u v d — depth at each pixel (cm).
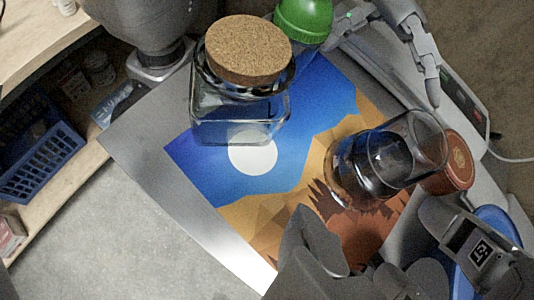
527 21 24.9
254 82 18.2
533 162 38.8
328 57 37.5
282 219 26.7
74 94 84.2
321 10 20.3
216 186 26.3
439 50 41.8
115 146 25.2
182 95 29.1
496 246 6.8
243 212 26.0
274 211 26.8
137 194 101.8
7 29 30.8
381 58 33.8
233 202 26.1
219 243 24.6
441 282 18.6
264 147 29.1
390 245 29.0
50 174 74.4
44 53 32.1
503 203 36.2
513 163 43.4
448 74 35.0
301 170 29.2
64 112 85.5
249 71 17.0
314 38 22.7
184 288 93.6
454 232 10.2
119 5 20.3
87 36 40.6
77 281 82.4
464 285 29.4
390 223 29.8
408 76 33.1
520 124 37.0
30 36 31.6
